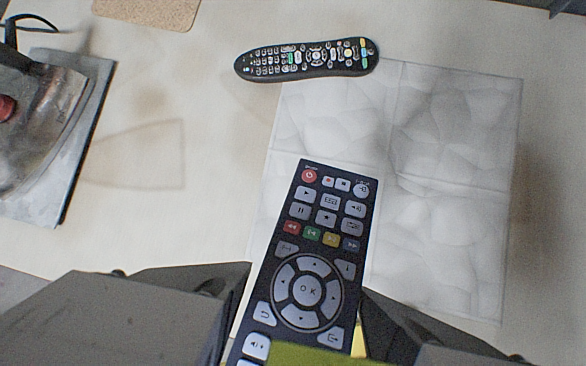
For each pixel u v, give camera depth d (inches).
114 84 17.15
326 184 5.83
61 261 15.58
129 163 16.26
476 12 16.43
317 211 5.53
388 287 14.27
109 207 15.91
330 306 4.58
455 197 14.78
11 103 14.01
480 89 15.64
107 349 2.00
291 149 15.76
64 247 15.70
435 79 15.89
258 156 15.85
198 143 16.20
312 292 4.68
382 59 16.29
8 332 1.97
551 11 16.01
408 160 15.25
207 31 17.34
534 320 13.64
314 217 5.46
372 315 4.28
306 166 6.09
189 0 17.67
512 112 15.32
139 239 15.51
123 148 16.44
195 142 16.22
